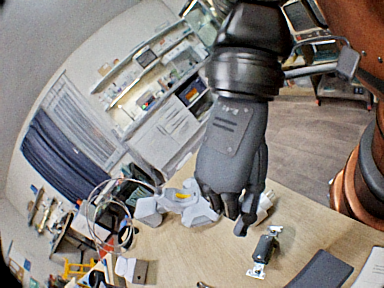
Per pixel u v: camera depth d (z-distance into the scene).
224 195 0.108
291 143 1.181
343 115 0.933
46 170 1.493
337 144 0.843
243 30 0.077
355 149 0.365
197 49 2.189
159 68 2.323
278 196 0.271
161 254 0.318
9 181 0.933
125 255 0.377
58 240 1.194
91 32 1.570
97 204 1.958
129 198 1.858
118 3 1.446
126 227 0.468
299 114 1.335
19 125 1.085
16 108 0.849
